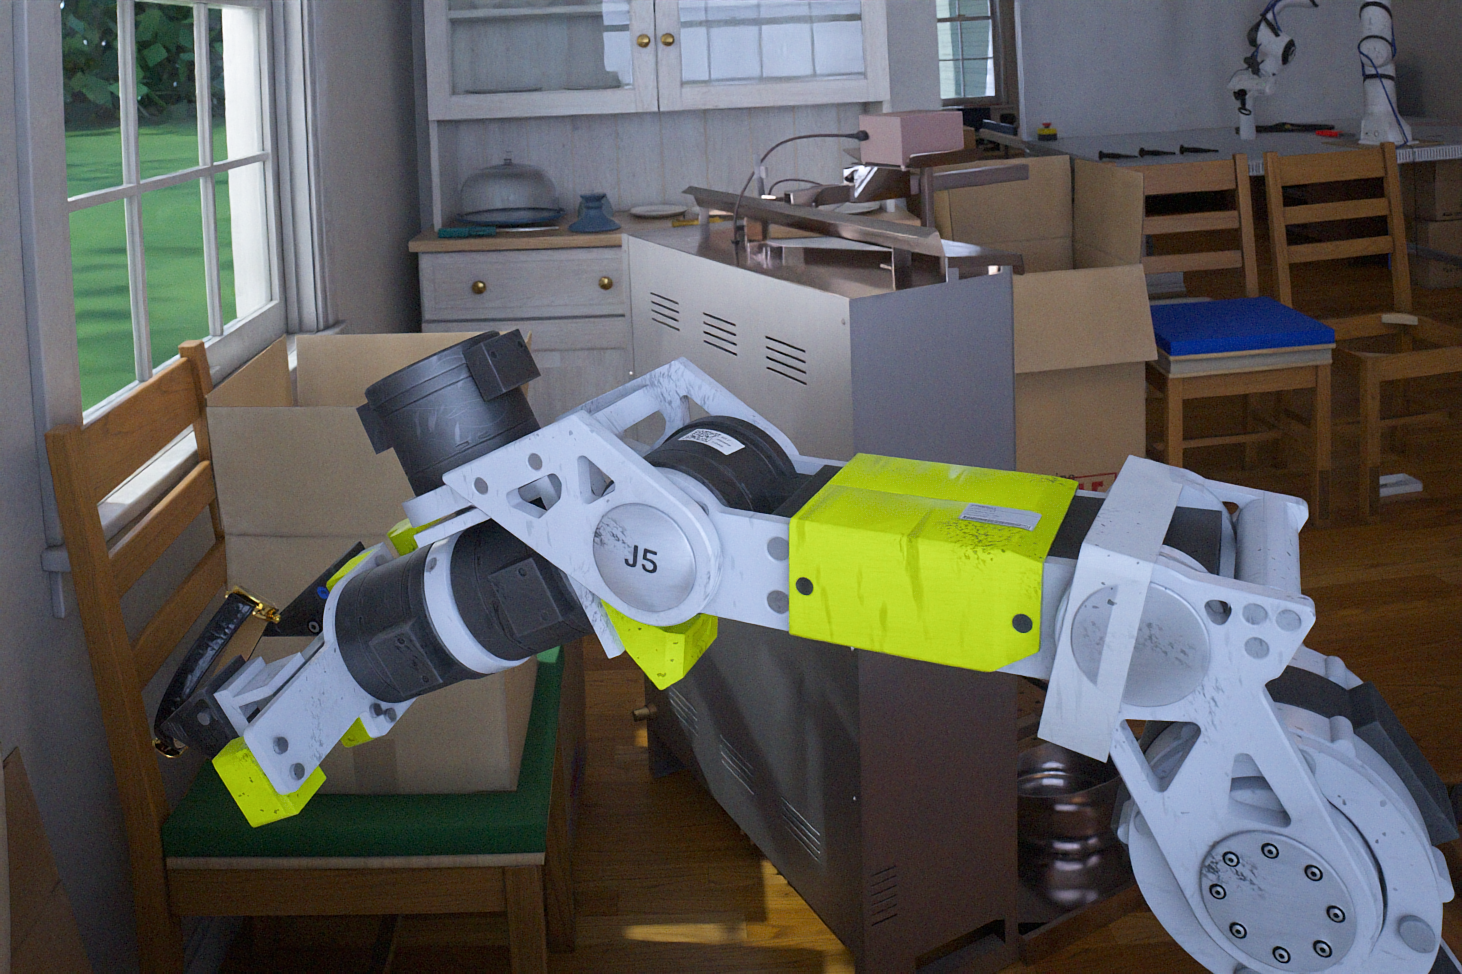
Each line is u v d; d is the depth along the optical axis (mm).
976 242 3210
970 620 320
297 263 2258
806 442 1467
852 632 336
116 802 1275
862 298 1384
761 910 1570
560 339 2816
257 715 385
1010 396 1472
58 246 1256
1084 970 1414
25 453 1175
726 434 404
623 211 3216
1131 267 2752
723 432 405
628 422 421
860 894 1348
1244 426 3139
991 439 1456
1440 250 5017
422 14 3299
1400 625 2206
